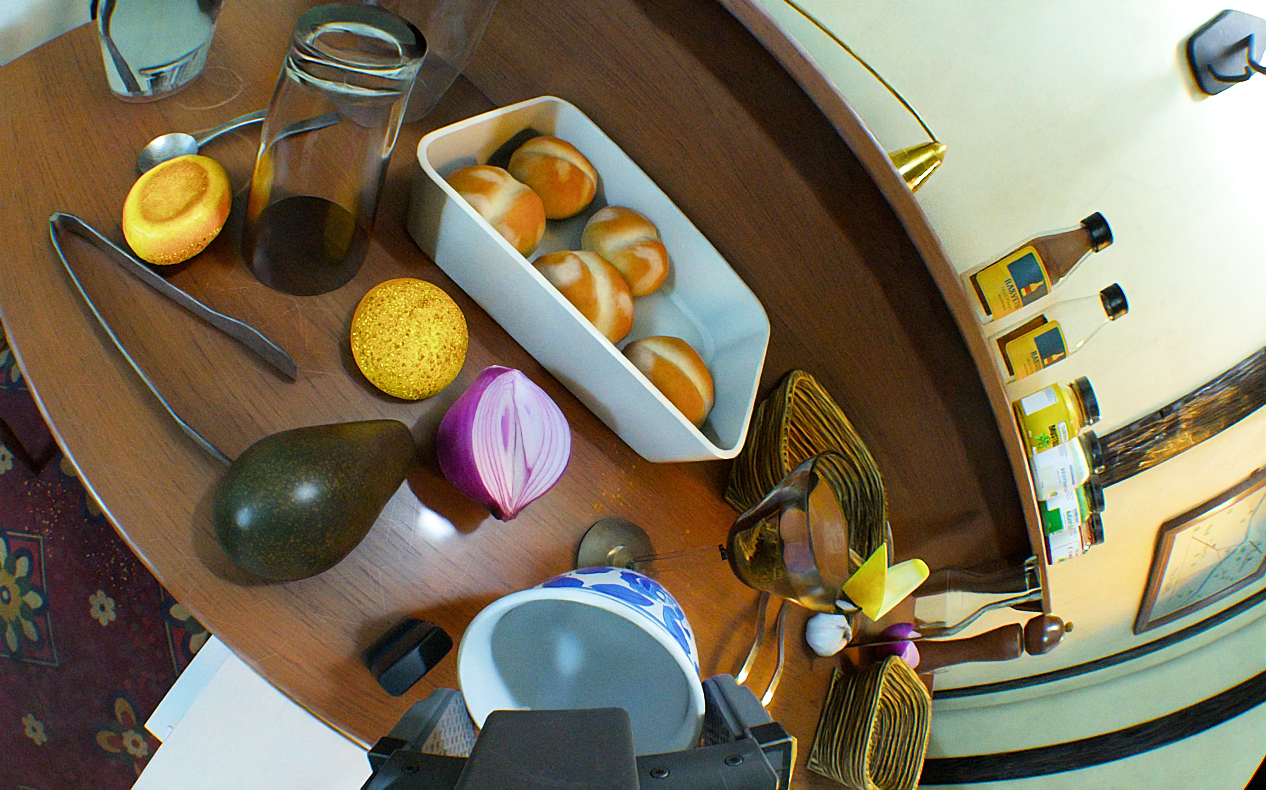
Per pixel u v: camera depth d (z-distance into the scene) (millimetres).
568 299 283
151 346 148
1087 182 233
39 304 96
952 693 990
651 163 387
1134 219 217
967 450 428
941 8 218
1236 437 199
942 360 382
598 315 295
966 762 904
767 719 100
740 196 375
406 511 218
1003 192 291
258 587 151
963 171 301
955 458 443
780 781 84
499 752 62
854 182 322
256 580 152
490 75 377
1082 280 287
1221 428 213
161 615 511
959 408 403
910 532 552
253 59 229
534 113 336
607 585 145
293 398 198
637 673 181
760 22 191
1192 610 338
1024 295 238
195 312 167
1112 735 487
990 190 297
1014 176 276
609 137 384
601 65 338
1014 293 242
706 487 375
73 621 334
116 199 140
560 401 314
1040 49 190
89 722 244
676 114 347
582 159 352
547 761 60
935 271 240
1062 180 249
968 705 1063
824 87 202
